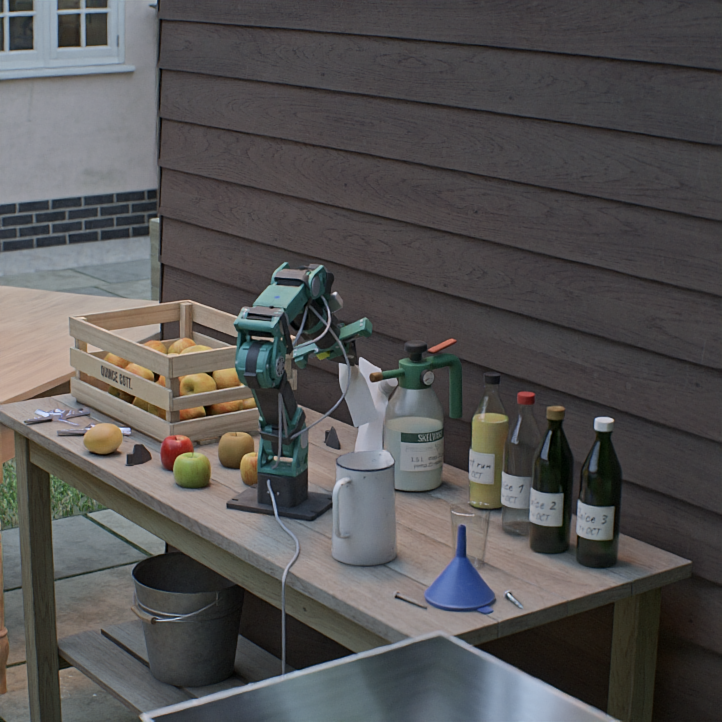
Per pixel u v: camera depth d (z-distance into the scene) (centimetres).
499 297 325.1
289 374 362.5
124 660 384.3
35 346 451.1
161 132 425.3
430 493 323.2
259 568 290.7
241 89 391.8
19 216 1005.9
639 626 290.8
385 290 356.2
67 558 509.0
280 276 308.7
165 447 333.6
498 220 322.5
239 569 304.2
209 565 313.2
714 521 286.9
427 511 312.9
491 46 318.0
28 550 380.4
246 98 390.3
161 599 364.0
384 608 267.0
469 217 329.5
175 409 345.8
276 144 382.7
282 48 375.3
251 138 391.1
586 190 301.3
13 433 405.8
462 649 174.3
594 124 297.1
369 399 329.6
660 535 297.7
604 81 294.2
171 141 421.1
